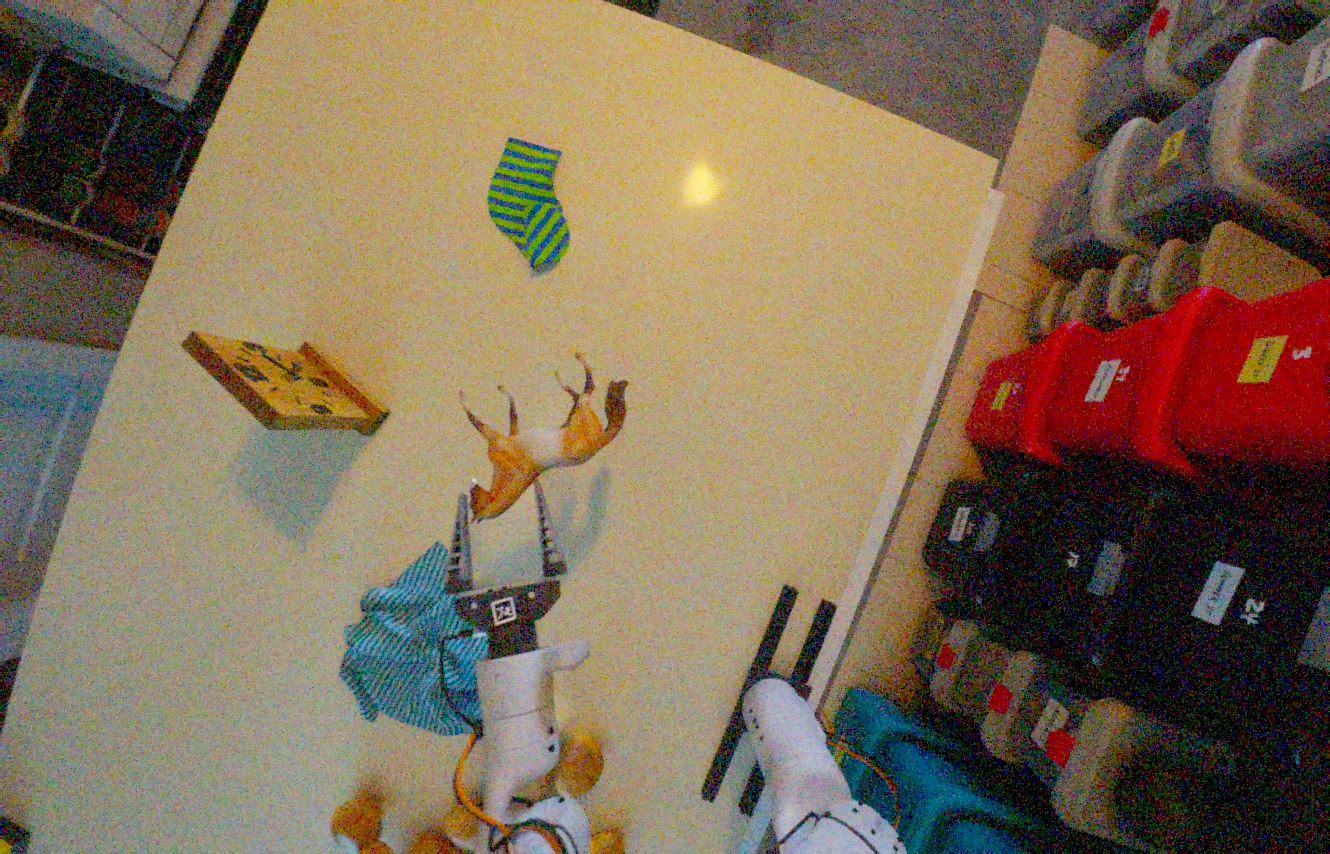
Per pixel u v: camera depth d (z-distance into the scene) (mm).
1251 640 692
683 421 748
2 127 1071
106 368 1325
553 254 742
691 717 738
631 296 752
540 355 750
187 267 753
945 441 1660
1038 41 1696
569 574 743
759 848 1632
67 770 735
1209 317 966
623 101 759
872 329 751
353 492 745
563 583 742
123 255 1669
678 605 741
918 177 756
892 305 752
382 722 737
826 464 746
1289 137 911
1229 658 712
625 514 745
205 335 551
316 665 739
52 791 734
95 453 747
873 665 1643
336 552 743
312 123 758
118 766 735
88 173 1304
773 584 742
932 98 1691
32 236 1244
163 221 1523
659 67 760
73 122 1385
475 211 755
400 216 755
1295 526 697
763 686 696
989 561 1284
